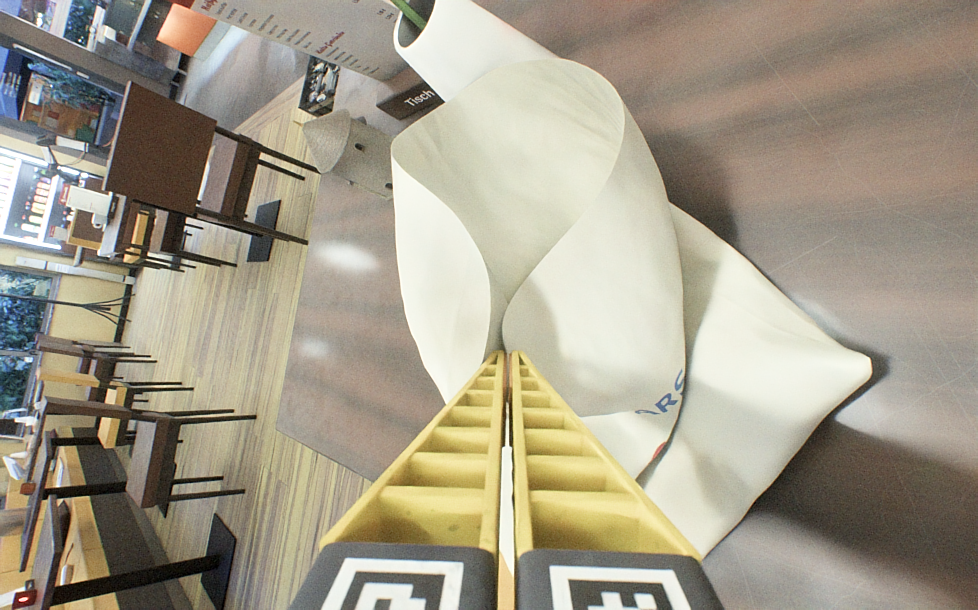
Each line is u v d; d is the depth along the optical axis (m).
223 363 3.000
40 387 4.695
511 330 0.168
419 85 0.386
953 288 0.160
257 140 3.327
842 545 0.169
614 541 0.073
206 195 2.194
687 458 0.194
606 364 0.171
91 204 2.263
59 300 5.738
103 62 5.940
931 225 0.167
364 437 0.400
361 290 0.447
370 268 0.442
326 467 1.857
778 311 0.174
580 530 0.072
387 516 0.074
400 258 0.186
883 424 0.166
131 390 3.105
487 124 0.234
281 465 2.147
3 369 7.208
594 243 0.154
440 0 0.199
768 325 0.169
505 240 0.216
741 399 0.164
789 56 0.210
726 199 0.219
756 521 0.188
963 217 0.161
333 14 0.322
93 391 4.060
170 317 4.336
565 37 0.312
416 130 0.203
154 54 5.817
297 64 2.987
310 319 0.516
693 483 0.189
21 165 5.357
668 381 0.179
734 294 0.186
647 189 0.154
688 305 0.205
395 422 0.372
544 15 0.331
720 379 0.172
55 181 5.455
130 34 4.856
